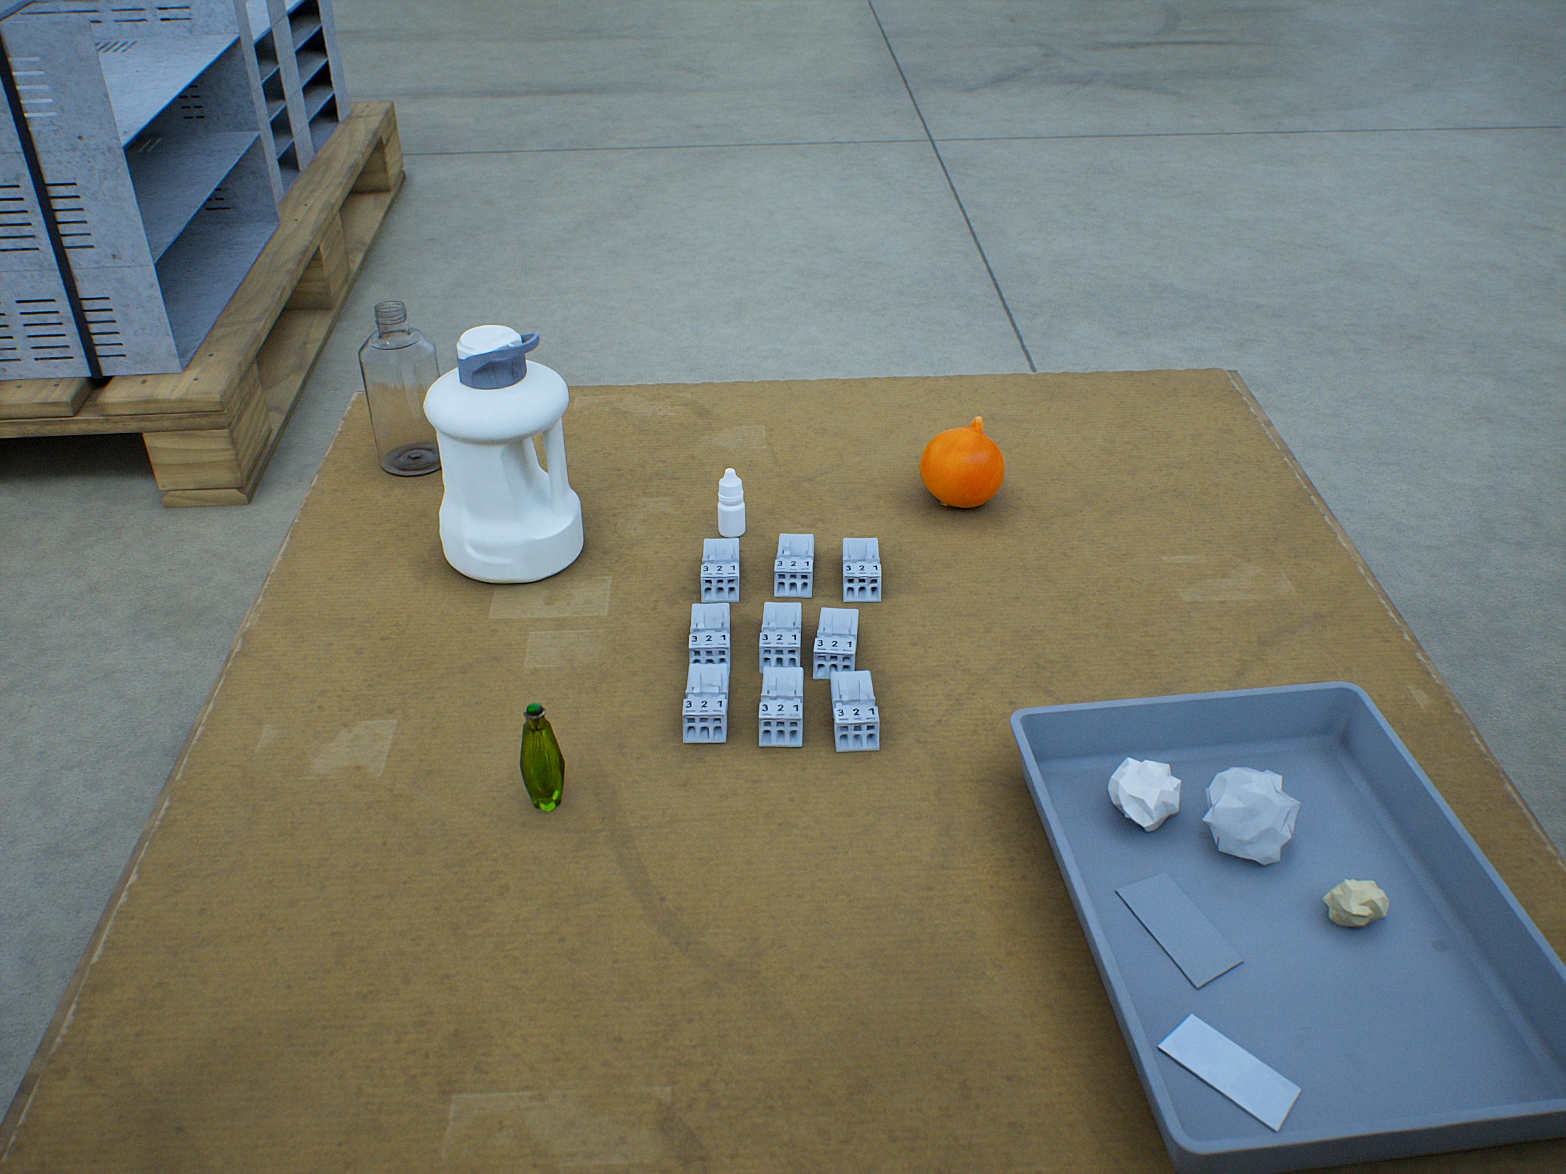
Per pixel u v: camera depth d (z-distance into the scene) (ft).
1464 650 4.636
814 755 3.507
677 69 10.805
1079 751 3.436
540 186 8.585
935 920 3.058
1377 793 3.320
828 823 3.309
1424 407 6.060
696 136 9.381
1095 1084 2.709
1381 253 7.530
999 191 8.406
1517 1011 2.805
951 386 5.181
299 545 4.339
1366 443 5.802
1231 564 4.189
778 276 7.353
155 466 5.390
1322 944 2.969
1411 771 3.198
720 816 3.333
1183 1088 2.683
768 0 12.754
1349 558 4.207
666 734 3.581
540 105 10.041
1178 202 8.216
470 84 10.534
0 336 5.682
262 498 5.544
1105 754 3.448
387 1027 2.840
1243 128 9.399
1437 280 7.217
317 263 6.764
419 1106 2.686
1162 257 7.512
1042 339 6.673
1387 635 3.888
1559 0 12.502
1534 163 8.752
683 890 3.139
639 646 3.889
